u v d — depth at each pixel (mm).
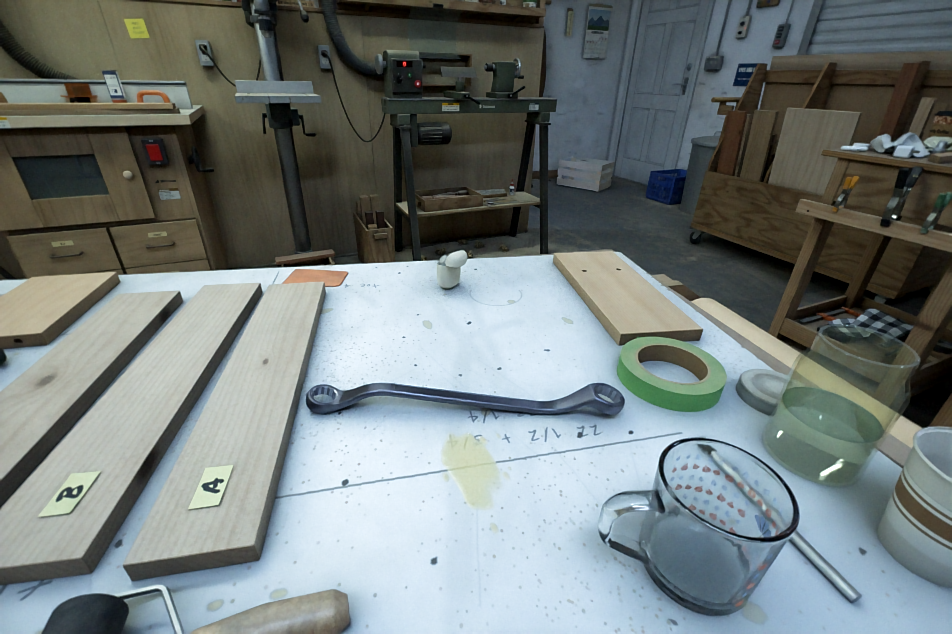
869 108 2354
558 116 4870
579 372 530
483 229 3201
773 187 2569
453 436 432
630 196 4431
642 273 803
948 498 286
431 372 524
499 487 379
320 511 355
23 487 348
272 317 596
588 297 677
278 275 766
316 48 2303
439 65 2584
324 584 305
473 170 2965
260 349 527
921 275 2141
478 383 507
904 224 1242
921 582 313
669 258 2911
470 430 440
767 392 477
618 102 5054
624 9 4629
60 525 320
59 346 525
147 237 1886
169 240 1925
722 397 493
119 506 340
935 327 1285
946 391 1645
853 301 1856
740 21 3618
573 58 4642
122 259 1885
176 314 637
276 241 2653
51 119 1568
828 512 363
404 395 451
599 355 563
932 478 293
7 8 1813
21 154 1610
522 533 341
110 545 327
